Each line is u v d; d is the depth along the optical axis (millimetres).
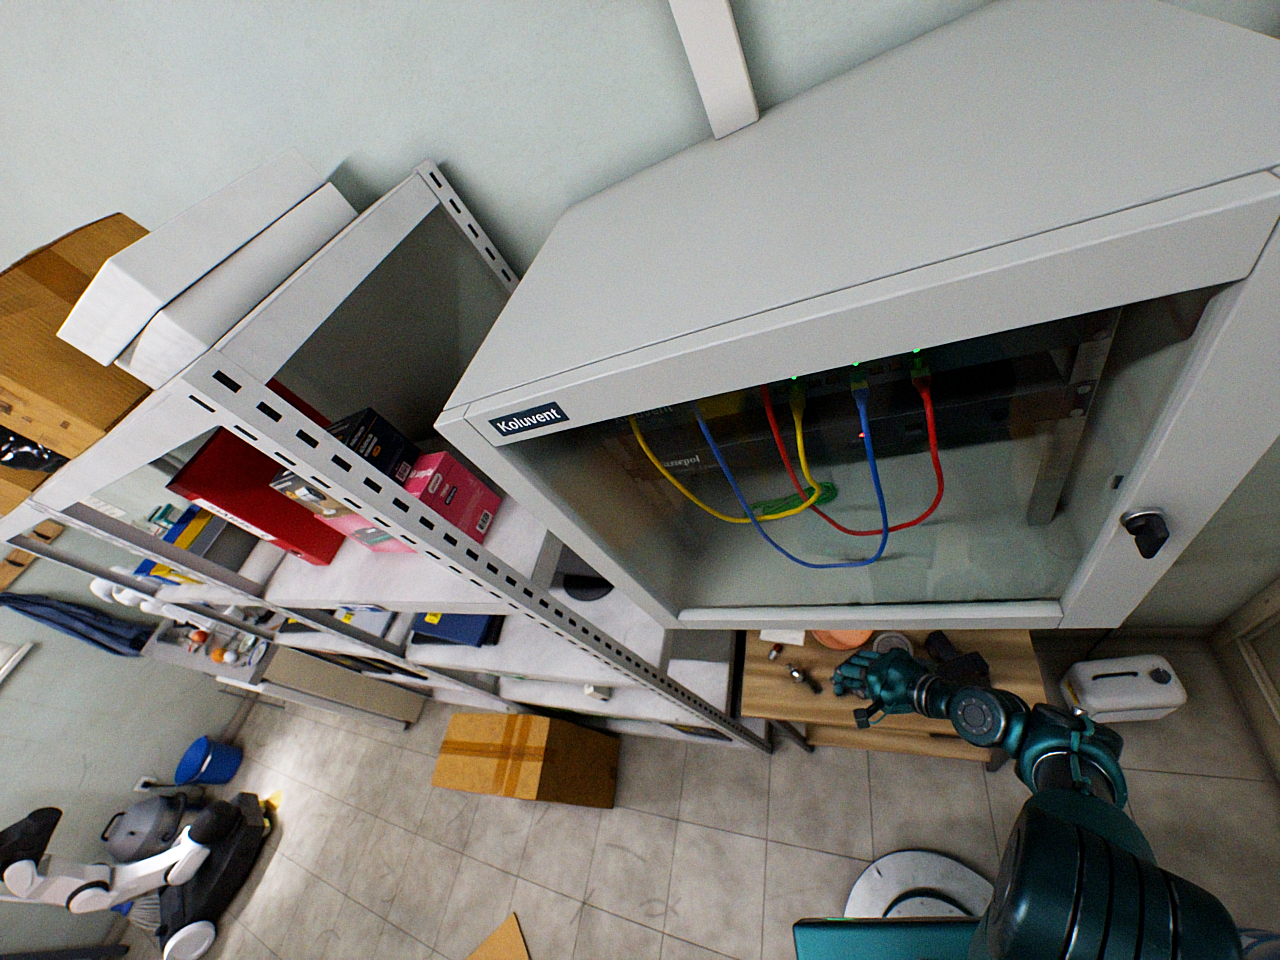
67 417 585
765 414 523
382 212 512
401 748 2402
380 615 1494
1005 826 1208
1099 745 425
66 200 748
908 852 1242
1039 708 487
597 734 1756
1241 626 1091
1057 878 259
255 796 2594
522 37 474
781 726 1214
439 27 477
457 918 1743
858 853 1325
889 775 1404
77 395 581
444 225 675
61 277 572
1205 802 1056
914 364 380
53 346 563
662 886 1506
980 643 904
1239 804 1027
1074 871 259
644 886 1530
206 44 523
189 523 1440
